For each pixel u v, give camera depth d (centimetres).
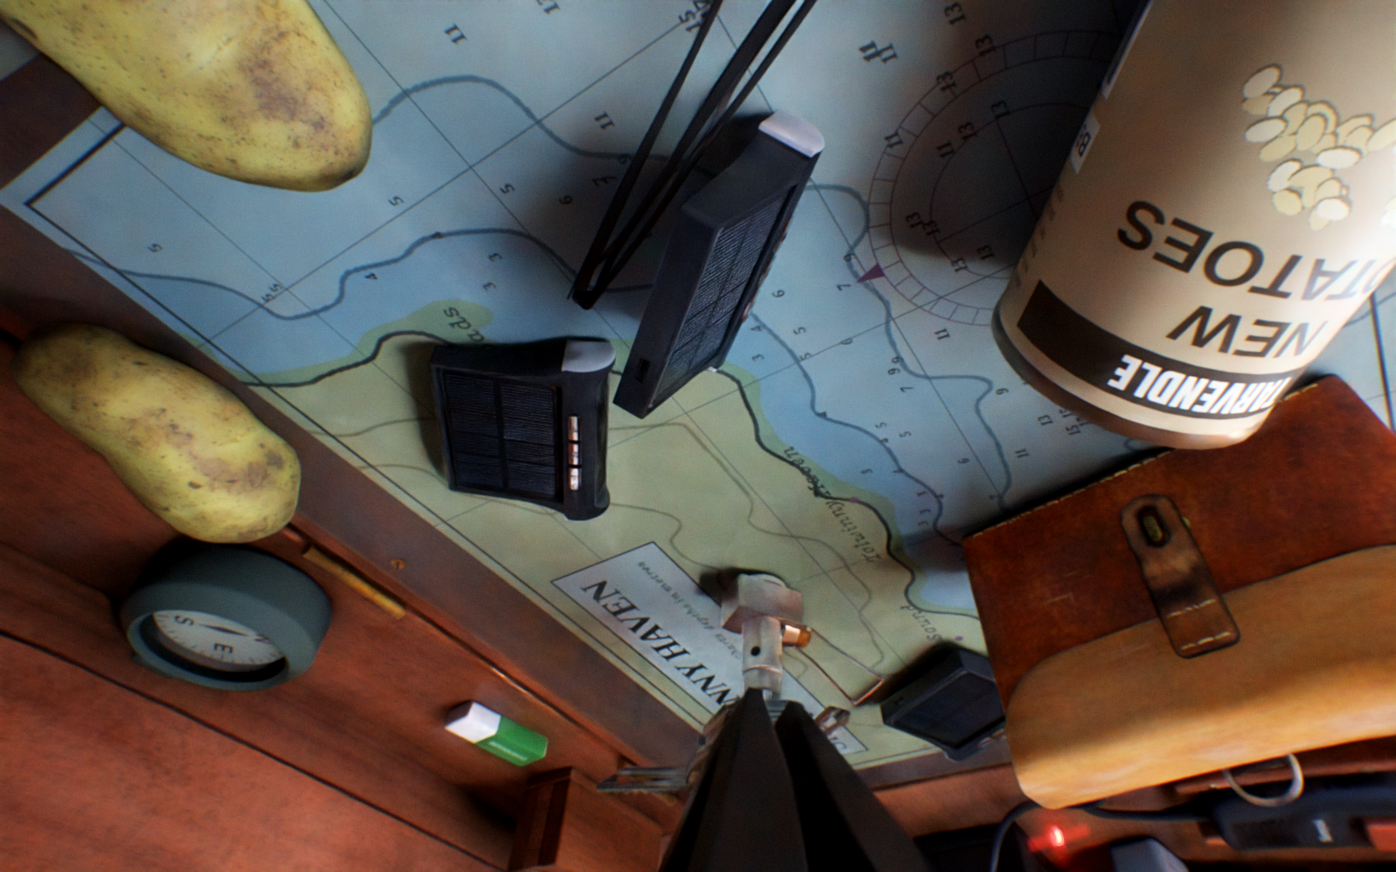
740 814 6.9
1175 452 31.5
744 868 6.3
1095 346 20.8
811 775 8.3
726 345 27.1
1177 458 31.3
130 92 19.9
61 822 39.0
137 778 41.8
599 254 25.1
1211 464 30.2
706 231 19.5
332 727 51.5
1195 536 29.1
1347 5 15.1
